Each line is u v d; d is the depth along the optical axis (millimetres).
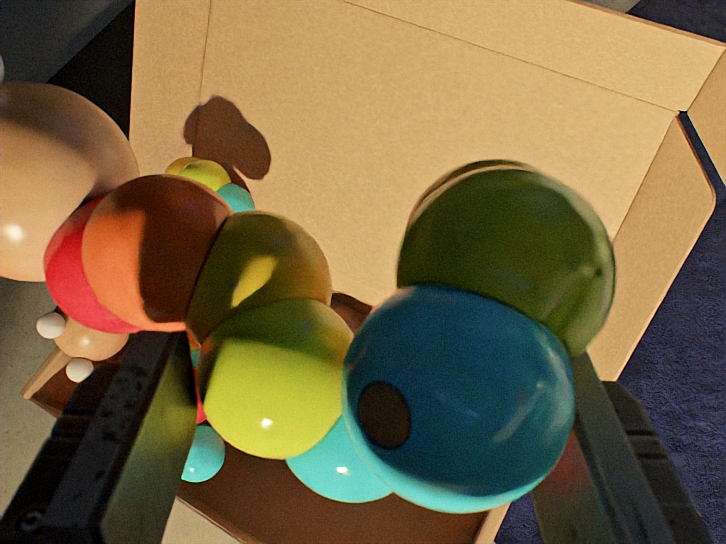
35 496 74
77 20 576
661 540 67
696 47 216
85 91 511
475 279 73
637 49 231
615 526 69
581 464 78
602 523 71
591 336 78
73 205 120
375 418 71
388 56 302
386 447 71
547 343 71
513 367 67
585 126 272
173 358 92
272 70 335
